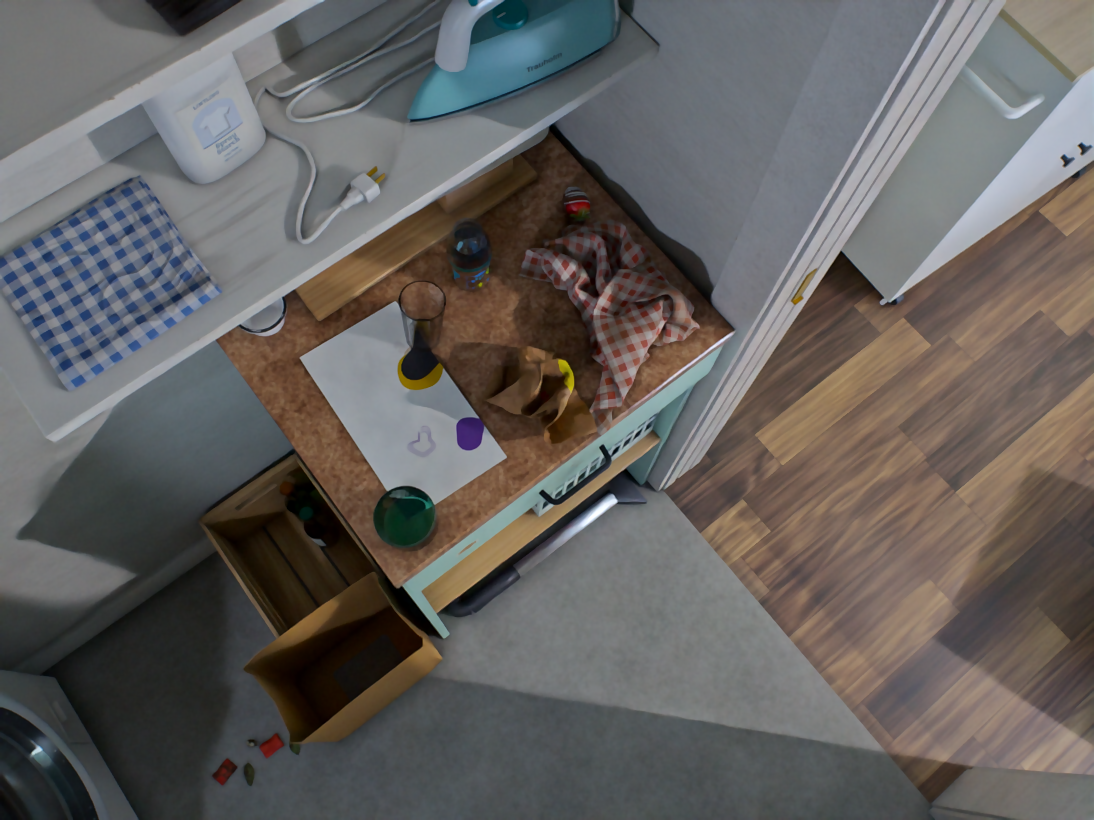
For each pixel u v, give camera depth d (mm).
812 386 2295
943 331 2354
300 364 1316
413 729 2001
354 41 1091
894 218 2112
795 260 1140
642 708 2026
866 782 1983
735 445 2238
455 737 1997
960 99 1757
